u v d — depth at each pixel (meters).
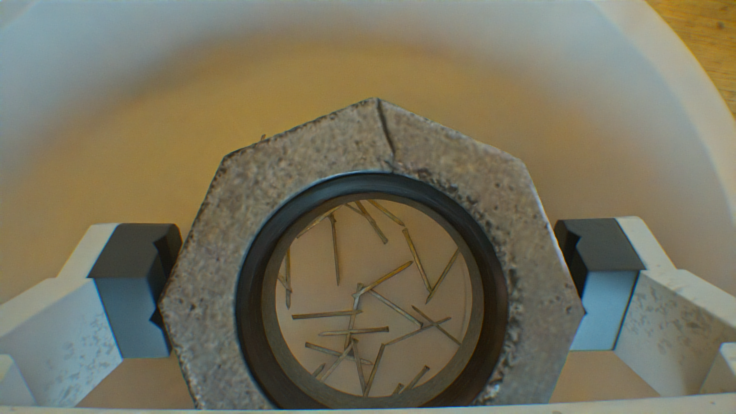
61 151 0.217
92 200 0.256
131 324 0.092
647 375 0.092
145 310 0.090
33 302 0.080
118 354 0.094
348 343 0.403
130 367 0.308
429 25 0.225
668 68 0.166
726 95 0.446
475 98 0.265
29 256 0.222
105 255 0.091
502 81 0.237
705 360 0.081
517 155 0.279
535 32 0.196
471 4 0.201
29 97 0.184
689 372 0.084
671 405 0.056
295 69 0.279
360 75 0.287
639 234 0.095
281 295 0.405
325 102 0.327
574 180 0.246
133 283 0.087
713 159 0.165
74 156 0.227
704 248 0.180
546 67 0.209
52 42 0.175
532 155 0.266
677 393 0.087
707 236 0.177
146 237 0.095
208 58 0.242
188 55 0.232
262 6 0.218
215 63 0.249
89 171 0.243
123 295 0.088
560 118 0.227
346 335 0.404
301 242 0.409
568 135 0.230
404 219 0.416
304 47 0.257
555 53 0.198
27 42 0.166
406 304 0.410
